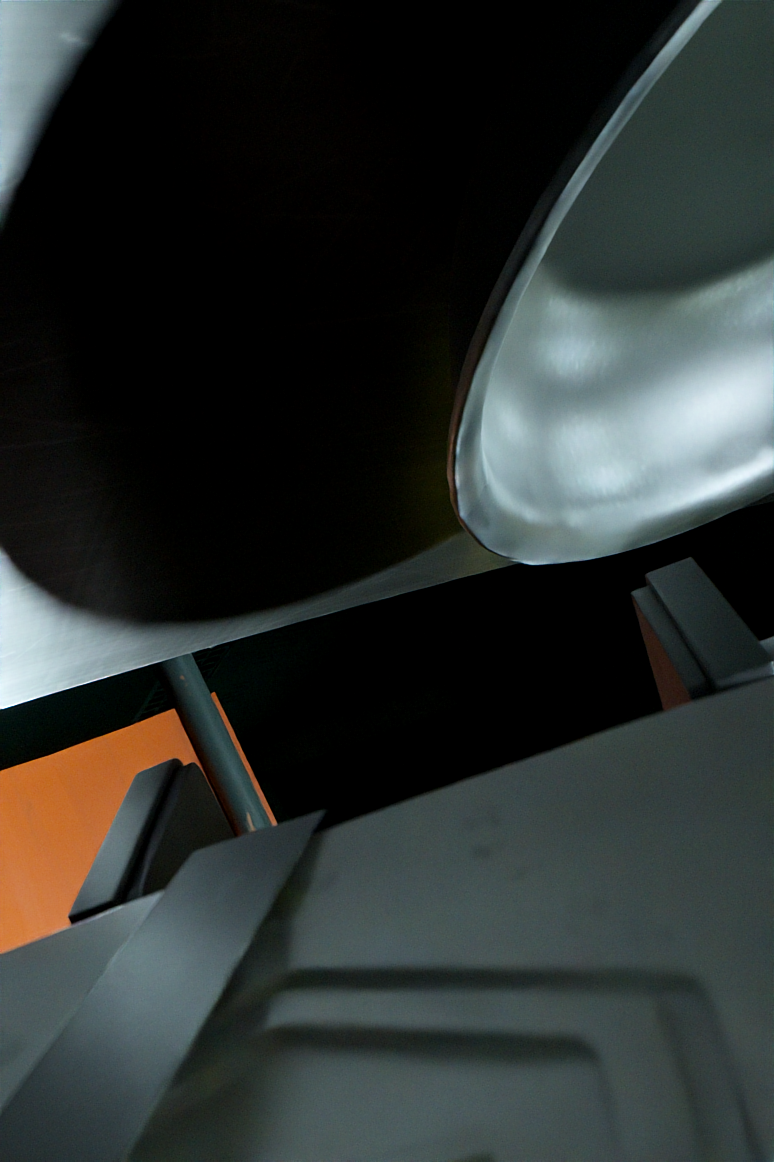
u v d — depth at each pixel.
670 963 0.050
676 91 0.161
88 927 0.082
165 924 0.072
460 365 0.160
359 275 0.180
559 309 0.204
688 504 0.242
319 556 0.271
